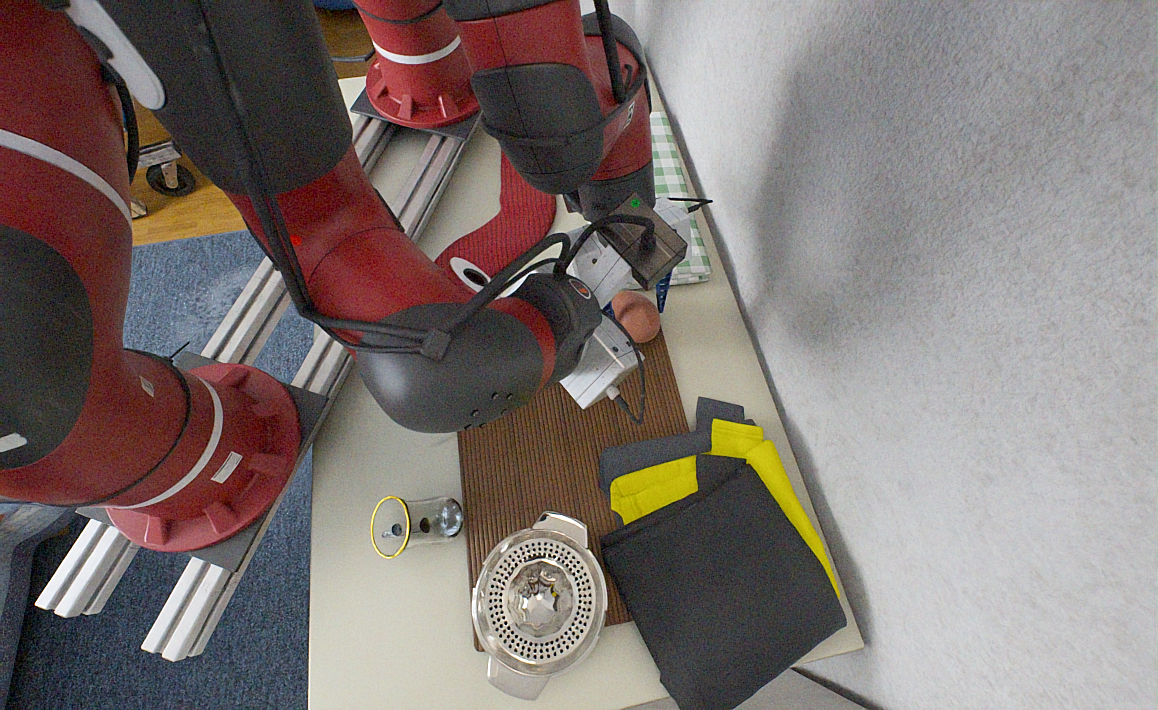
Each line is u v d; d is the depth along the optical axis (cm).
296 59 21.9
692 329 67.0
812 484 59.6
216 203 166.6
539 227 72.5
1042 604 33.0
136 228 162.1
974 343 34.7
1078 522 29.8
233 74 18.9
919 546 43.5
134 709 109.7
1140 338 25.3
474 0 26.6
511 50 28.3
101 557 51.0
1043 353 30.1
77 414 30.1
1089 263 26.9
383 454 59.6
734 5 58.2
